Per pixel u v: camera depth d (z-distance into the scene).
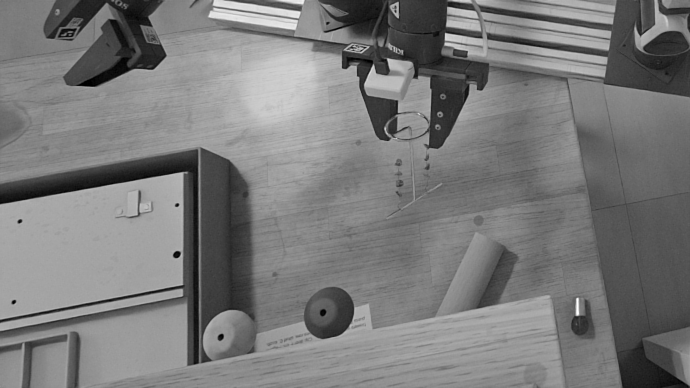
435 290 0.993
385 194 1.035
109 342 0.916
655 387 1.640
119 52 0.699
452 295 0.953
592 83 1.873
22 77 1.083
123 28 0.708
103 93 1.077
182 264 0.934
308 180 1.039
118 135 1.056
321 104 1.076
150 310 0.930
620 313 1.691
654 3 0.938
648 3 0.944
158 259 0.936
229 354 0.831
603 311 0.988
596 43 1.082
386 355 0.460
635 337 1.674
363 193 1.035
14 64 1.089
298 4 1.097
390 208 1.028
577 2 1.104
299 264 1.001
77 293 0.921
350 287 0.993
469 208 1.030
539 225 1.024
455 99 0.790
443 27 0.774
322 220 1.021
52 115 1.065
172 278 0.929
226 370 0.456
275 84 1.085
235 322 0.840
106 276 0.928
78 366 0.907
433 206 1.030
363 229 1.018
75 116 1.065
